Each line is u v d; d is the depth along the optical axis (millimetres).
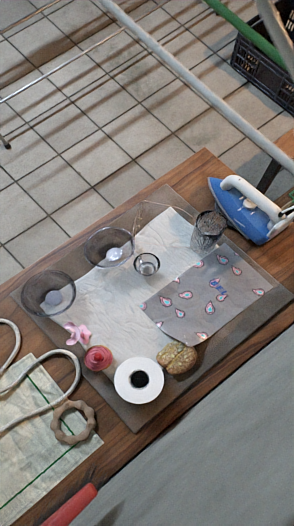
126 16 407
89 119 2148
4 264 1902
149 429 981
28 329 1053
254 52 2054
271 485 309
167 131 2126
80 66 2248
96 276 1086
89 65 2251
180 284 1079
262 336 1048
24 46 2285
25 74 2234
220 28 2324
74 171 2054
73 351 1027
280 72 2018
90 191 2021
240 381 836
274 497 289
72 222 1968
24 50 2277
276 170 1347
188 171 1196
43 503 937
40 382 1012
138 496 595
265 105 2172
